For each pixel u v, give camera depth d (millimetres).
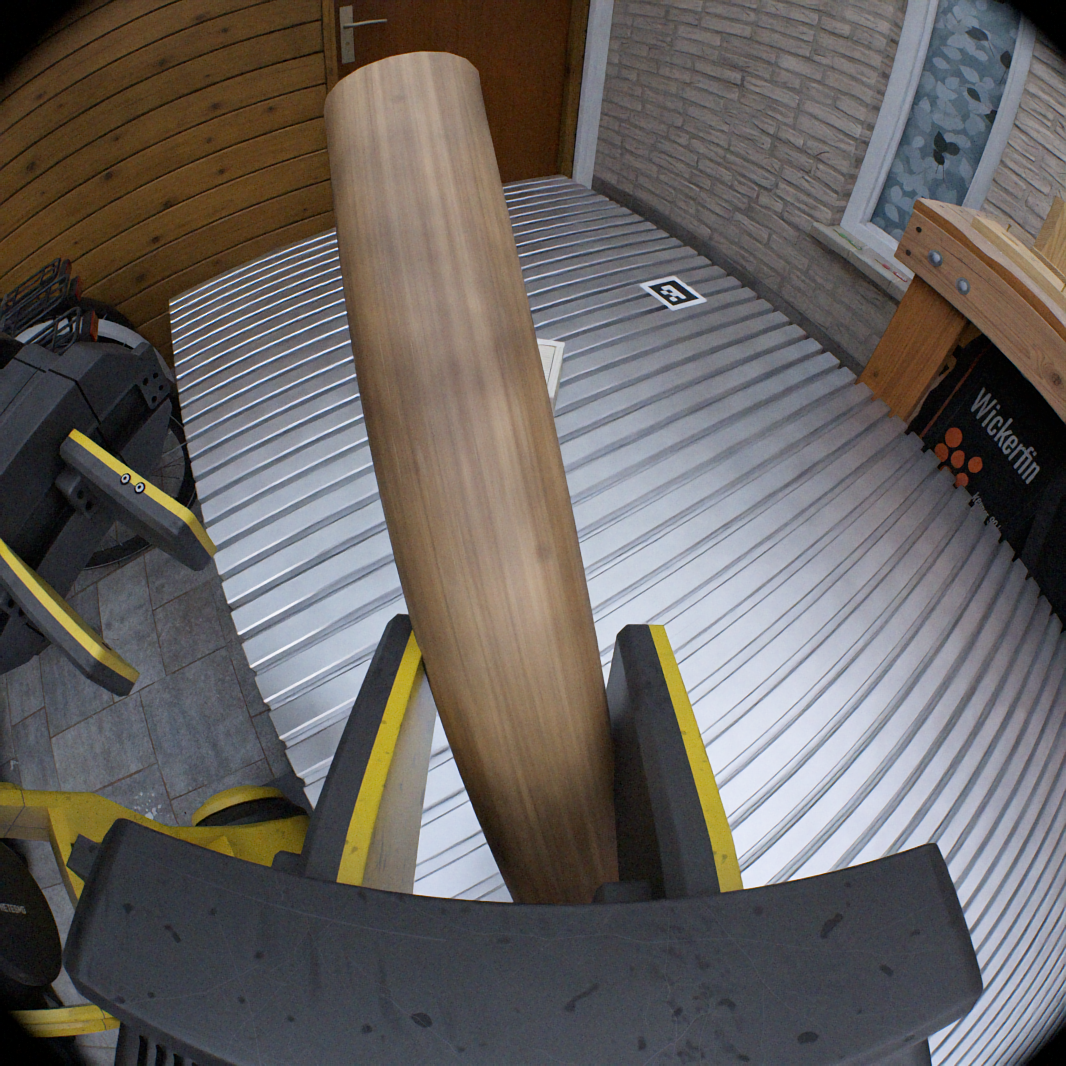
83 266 1079
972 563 447
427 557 81
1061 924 216
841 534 453
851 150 970
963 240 415
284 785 830
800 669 383
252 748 1008
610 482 475
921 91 715
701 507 472
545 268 646
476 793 88
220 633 1140
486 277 77
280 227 1491
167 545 115
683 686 84
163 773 939
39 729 911
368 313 77
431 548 80
